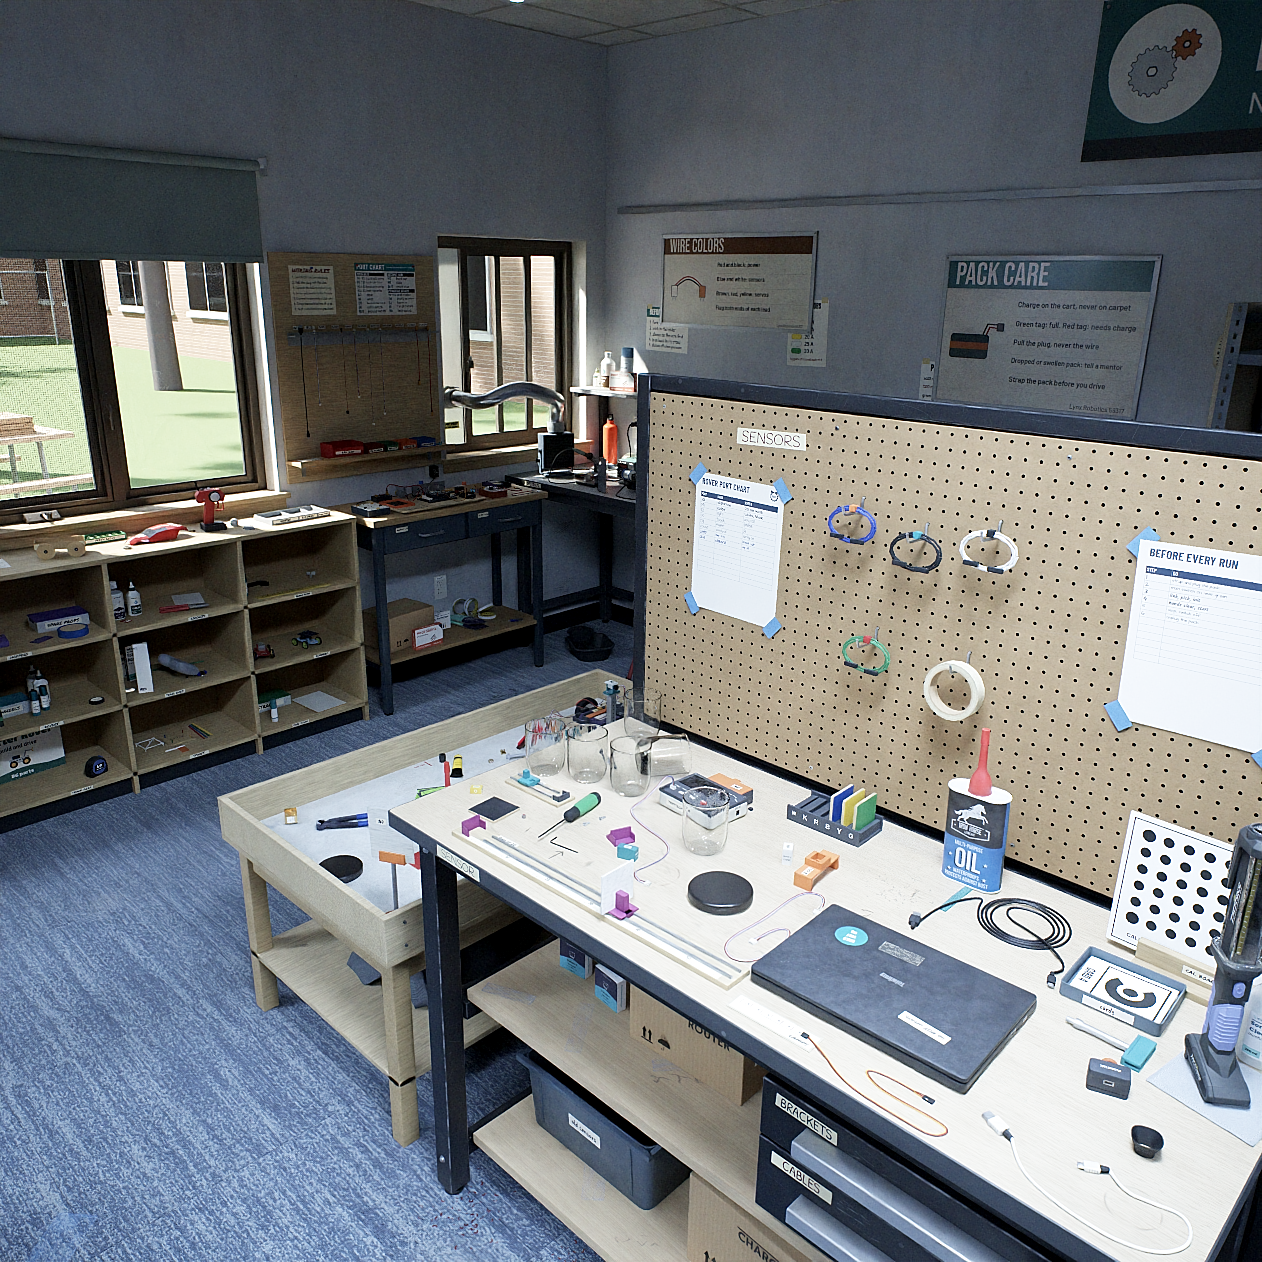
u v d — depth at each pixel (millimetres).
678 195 4975
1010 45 3786
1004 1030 1367
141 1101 2461
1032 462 1621
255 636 4467
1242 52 3298
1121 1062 1345
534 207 4997
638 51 4956
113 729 3918
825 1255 1531
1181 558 1497
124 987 2851
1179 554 1498
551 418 5144
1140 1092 1301
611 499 4736
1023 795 1754
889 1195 1311
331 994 2559
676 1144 1723
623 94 5074
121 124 3660
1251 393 3396
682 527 2163
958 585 1754
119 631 3722
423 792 2766
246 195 4000
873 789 1968
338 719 4492
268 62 3966
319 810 2733
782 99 4478
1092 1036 1396
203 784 3981
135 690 3913
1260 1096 1294
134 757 3863
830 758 2023
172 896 3268
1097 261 3732
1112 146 3610
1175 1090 1301
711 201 4849
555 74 4907
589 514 5733
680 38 4774
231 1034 2681
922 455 1748
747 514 2034
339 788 2830
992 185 3938
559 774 2106
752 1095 1825
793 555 1980
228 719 4339
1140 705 1584
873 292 4376
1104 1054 1364
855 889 1724
